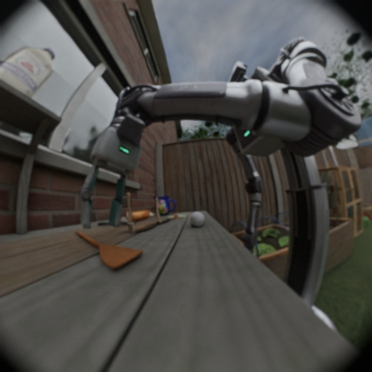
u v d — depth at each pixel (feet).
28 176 0.337
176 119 0.417
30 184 0.401
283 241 1.840
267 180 3.610
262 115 0.238
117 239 0.566
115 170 0.452
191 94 0.297
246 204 3.666
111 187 1.729
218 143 4.151
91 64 0.968
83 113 2.777
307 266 0.541
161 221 1.102
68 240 0.398
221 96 0.261
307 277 0.489
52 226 0.585
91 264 0.244
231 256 0.308
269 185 3.553
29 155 0.328
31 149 0.328
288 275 0.757
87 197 0.314
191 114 0.384
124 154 0.415
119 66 1.356
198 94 0.288
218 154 4.116
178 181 4.262
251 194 1.586
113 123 0.361
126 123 0.248
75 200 0.944
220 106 0.292
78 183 1.009
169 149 4.507
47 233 0.410
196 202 4.026
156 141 4.713
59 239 0.375
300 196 0.795
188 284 0.202
